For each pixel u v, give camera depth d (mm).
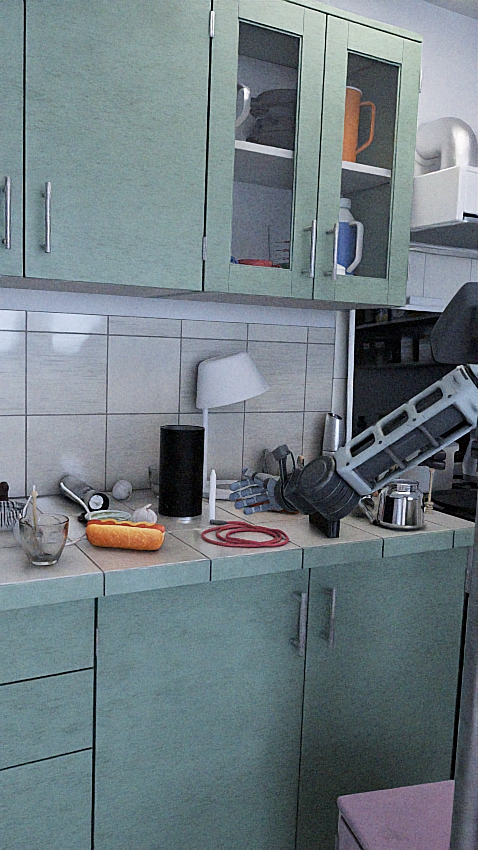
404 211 1777
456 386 1019
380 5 2050
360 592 1518
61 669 1220
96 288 1569
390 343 2204
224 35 1496
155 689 1311
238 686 1398
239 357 1770
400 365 2234
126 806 1312
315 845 1544
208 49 1483
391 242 1770
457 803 788
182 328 1868
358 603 1519
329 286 1698
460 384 1013
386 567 1545
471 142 2016
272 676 1435
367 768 1590
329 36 1616
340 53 1635
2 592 1112
